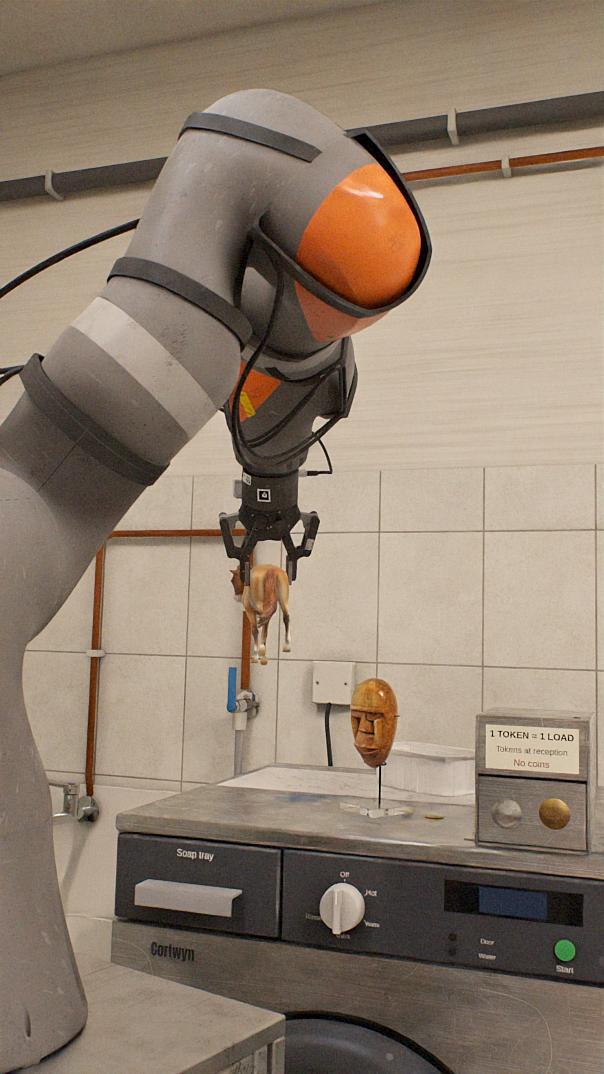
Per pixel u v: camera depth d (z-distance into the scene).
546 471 1.777
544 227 1.834
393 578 1.849
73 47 2.178
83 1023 0.754
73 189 2.149
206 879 1.216
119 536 2.023
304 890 1.174
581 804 1.093
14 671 0.724
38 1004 0.707
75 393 0.755
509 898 1.095
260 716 1.907
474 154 1.894
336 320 0.841
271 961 1.182
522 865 1.095
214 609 1.963
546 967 1.076
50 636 2.081
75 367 0.752
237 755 1.859
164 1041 0.735
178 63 2.138
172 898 1.192
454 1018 1.105
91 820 1.976
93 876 1.975
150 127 2.144
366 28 1.999
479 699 1.773
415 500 1.852
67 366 0.757
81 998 0.782
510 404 1.820
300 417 1.199
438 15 1.950
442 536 1.827
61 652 2.068
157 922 1.248
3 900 0.709
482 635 1.784
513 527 1.786
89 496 0.801
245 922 1.194
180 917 1.222
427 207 1.914
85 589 2.065
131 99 2.168
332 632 1.877
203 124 0.788
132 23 2.086
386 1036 1.136
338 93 2.004
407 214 0.795
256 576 1.312
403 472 1.865
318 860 1.172
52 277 2.187
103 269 2.145
